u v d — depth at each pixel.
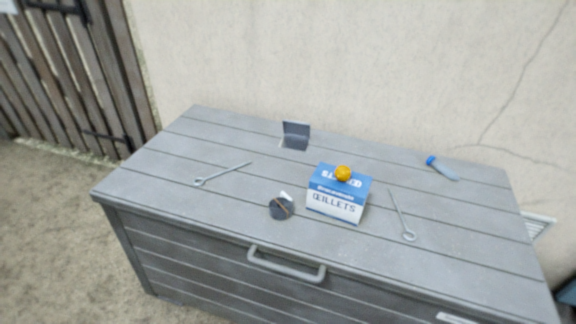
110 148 1.758
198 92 1.330
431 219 0.857
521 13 0.837
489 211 0.889
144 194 0.869
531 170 1.099
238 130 1.143
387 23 0.949
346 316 0.902
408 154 1.083
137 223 0.932
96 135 1.716
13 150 1.957
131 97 1.489
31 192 1.689
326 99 1.169
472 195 0.938
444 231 0.823
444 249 0.778
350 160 1.039
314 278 0.718
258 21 1.064
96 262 1.385
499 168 1.049
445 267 0.738
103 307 1.234
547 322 0.649
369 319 0.869
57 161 1.897
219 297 1.084
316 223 0.820
